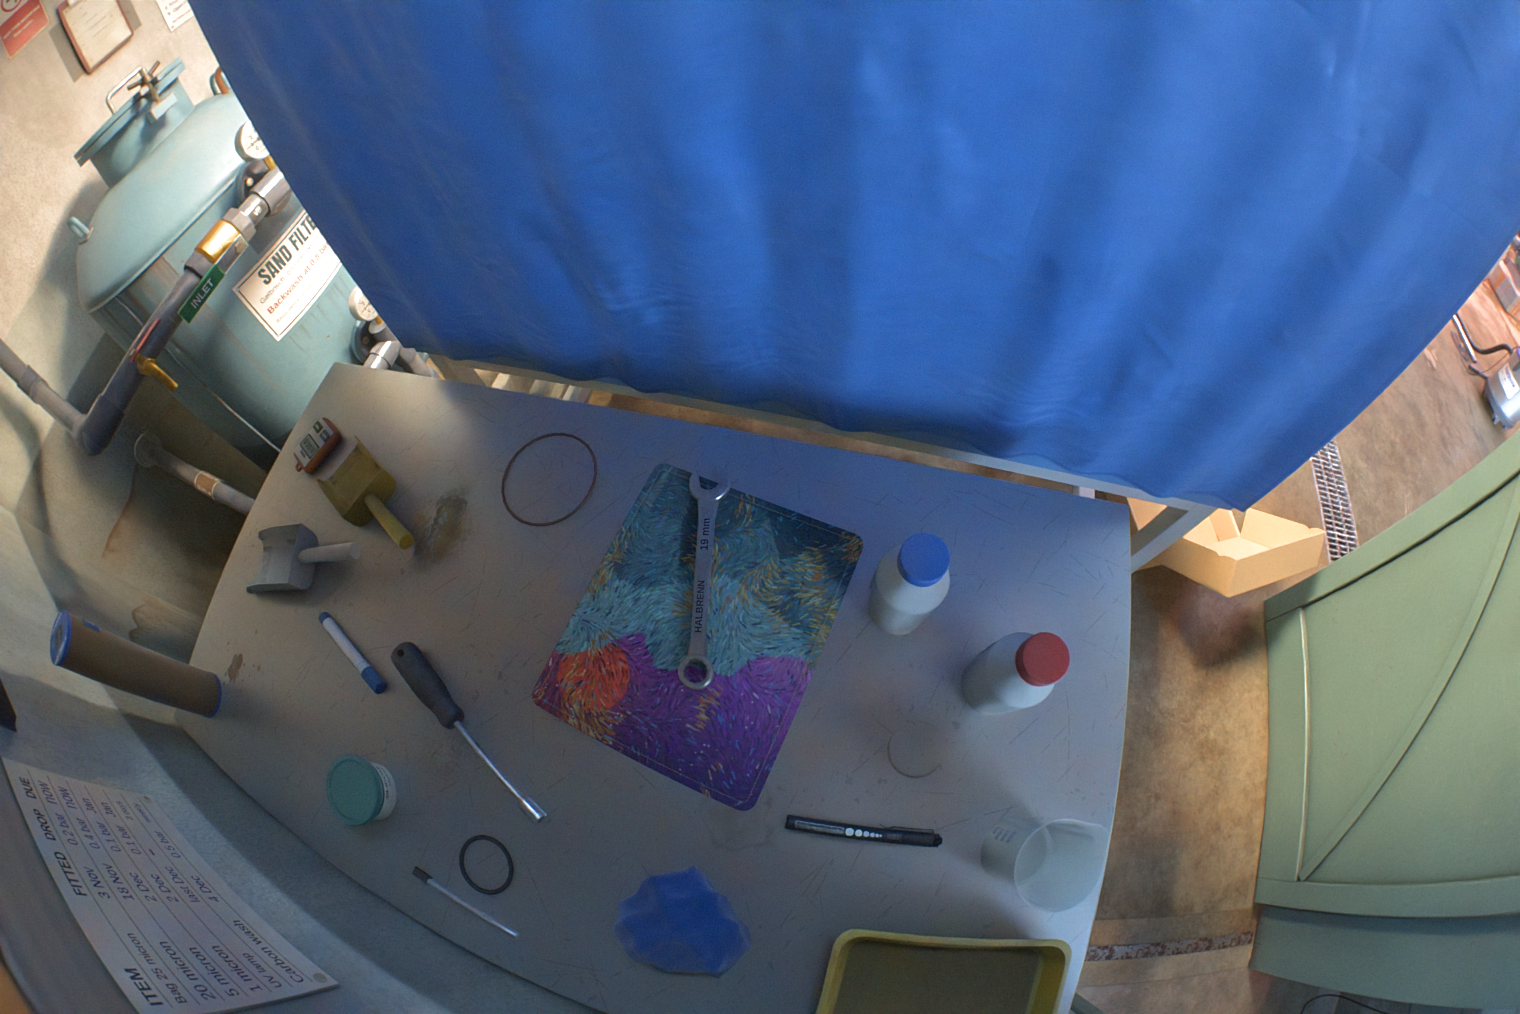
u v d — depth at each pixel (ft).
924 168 1.335
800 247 1.710
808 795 1.456
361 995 0.746
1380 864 1.743
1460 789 1.333
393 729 1.556
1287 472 1.824
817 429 2.734
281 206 2.360
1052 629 1.639
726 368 2.342
